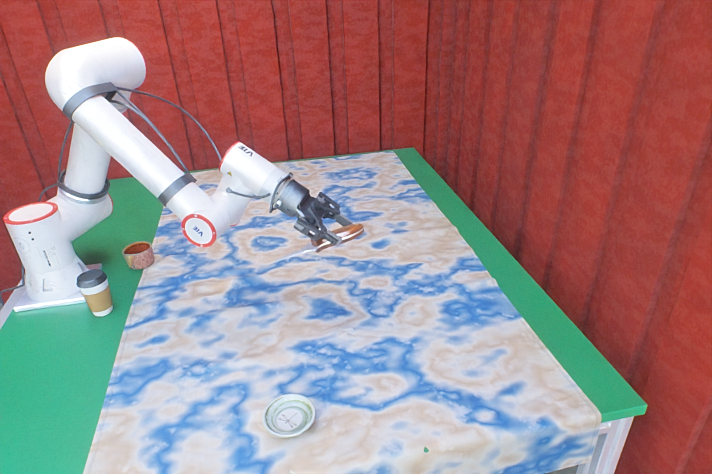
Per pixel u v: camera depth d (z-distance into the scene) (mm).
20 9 1717
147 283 1322
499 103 1683
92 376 1034
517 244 1703
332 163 2022
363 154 2098
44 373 1047
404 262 1365
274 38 1901
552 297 1489
